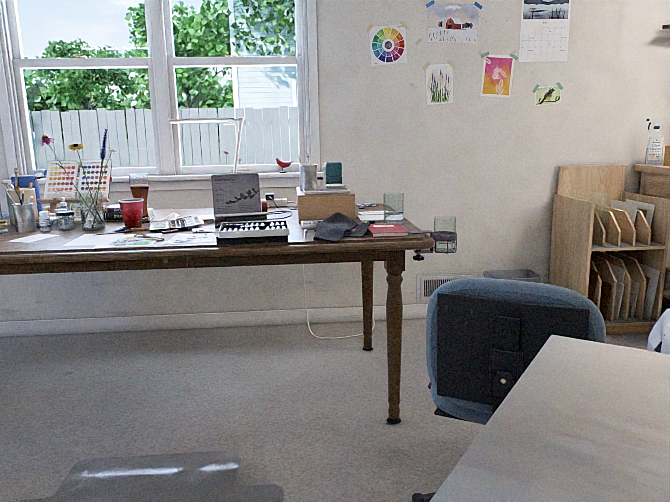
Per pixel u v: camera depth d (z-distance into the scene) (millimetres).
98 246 1973
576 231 3127
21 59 3045
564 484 529
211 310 3382
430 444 2109
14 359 2977
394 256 2095
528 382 739
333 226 2113
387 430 2212
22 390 2616
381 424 2257
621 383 731
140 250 1954
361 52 3140
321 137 3220
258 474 1947
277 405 2428
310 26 3080
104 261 2025
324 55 3129
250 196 2422
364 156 3261
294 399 2479
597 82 3275
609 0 3184
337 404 2427
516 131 3299
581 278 3091
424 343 3087
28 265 2007
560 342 872
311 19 3073
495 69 3215
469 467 558
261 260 2068
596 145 3353
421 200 3341
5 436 2222
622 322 3118
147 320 3355
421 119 3242
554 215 3382
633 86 3296
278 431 2220
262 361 2890
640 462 561
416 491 1840
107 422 2314
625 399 689
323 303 3427
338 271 3392
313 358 2915
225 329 3362
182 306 3364
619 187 3388
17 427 2288
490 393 1285
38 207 2724
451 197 3351
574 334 1192
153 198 3219
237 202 2407
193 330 3356
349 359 2894
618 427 626
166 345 3130
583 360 804
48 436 2216
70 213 2307
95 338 3257
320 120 3200
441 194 3343
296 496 1827
